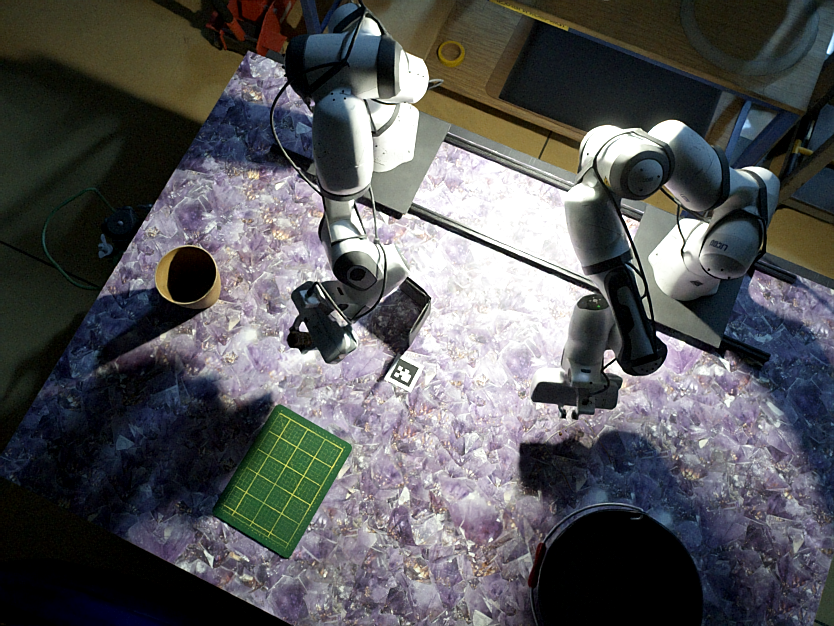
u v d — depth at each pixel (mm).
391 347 1760
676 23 2051
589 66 2715
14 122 2934
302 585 1610
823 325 1774
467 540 1636
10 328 2694
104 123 2932
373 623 1588
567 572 1612
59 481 1673
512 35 2758
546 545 1632
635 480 1672
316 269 1816
